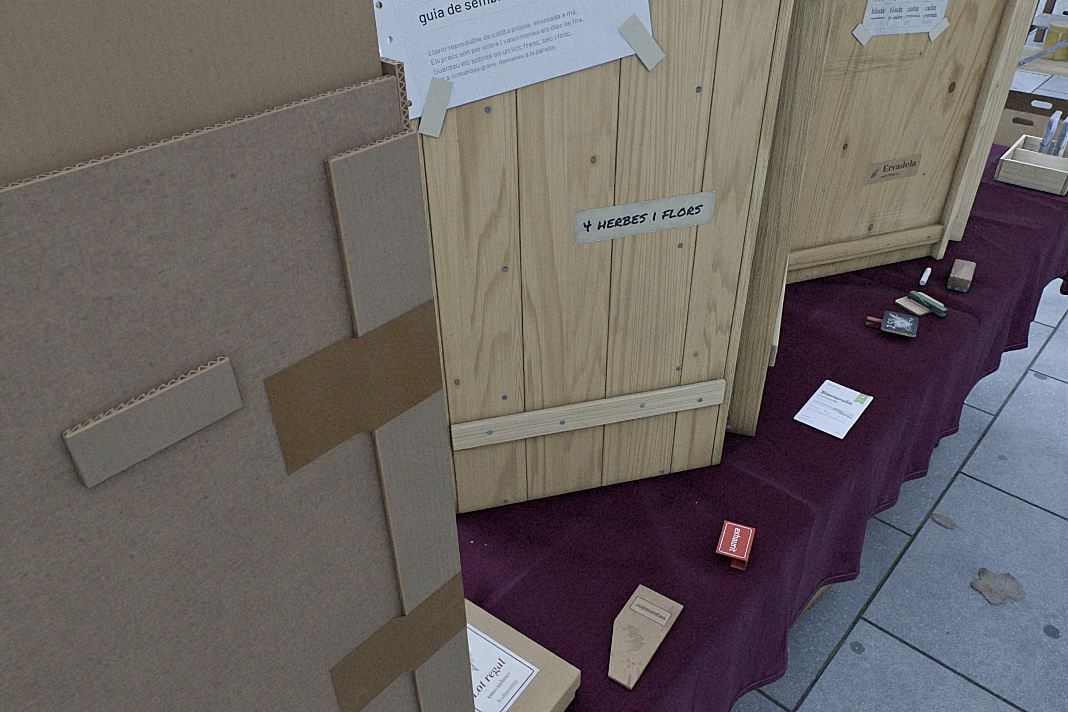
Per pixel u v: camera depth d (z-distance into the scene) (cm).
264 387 29.8
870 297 139.3
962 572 182.8
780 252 93.8
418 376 35.3
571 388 92.0
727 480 103.1
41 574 25.9
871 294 140.1
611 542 94.9
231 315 27.5
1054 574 182.0
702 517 97.9
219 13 23.9
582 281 84.1
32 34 20.6
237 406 28.7
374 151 28.9
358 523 36.8
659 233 83.2
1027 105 367.5
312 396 31.7
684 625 85.4
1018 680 160.6
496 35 67.9
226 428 29.2
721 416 100.5
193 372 27.0
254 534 32.2
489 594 89.0
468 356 85.9
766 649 100.5
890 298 139.0
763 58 75.2
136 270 24.4
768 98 77.6
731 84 75.9
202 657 32.7
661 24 71.0
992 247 153.7
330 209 28.9
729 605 87.6
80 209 22.6
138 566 28.6
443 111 70.4
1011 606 175.1
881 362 123.6
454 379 87.2
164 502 28.4
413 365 34.8
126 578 28.5
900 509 198.9
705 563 92.1
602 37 70.2
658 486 102.4
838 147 130.4
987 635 169.2
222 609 32.5
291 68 26.3
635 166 78.2
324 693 39.8
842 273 146.2
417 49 67.0
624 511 98.9
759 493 101.1
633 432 98.3
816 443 108.7
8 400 23.1
